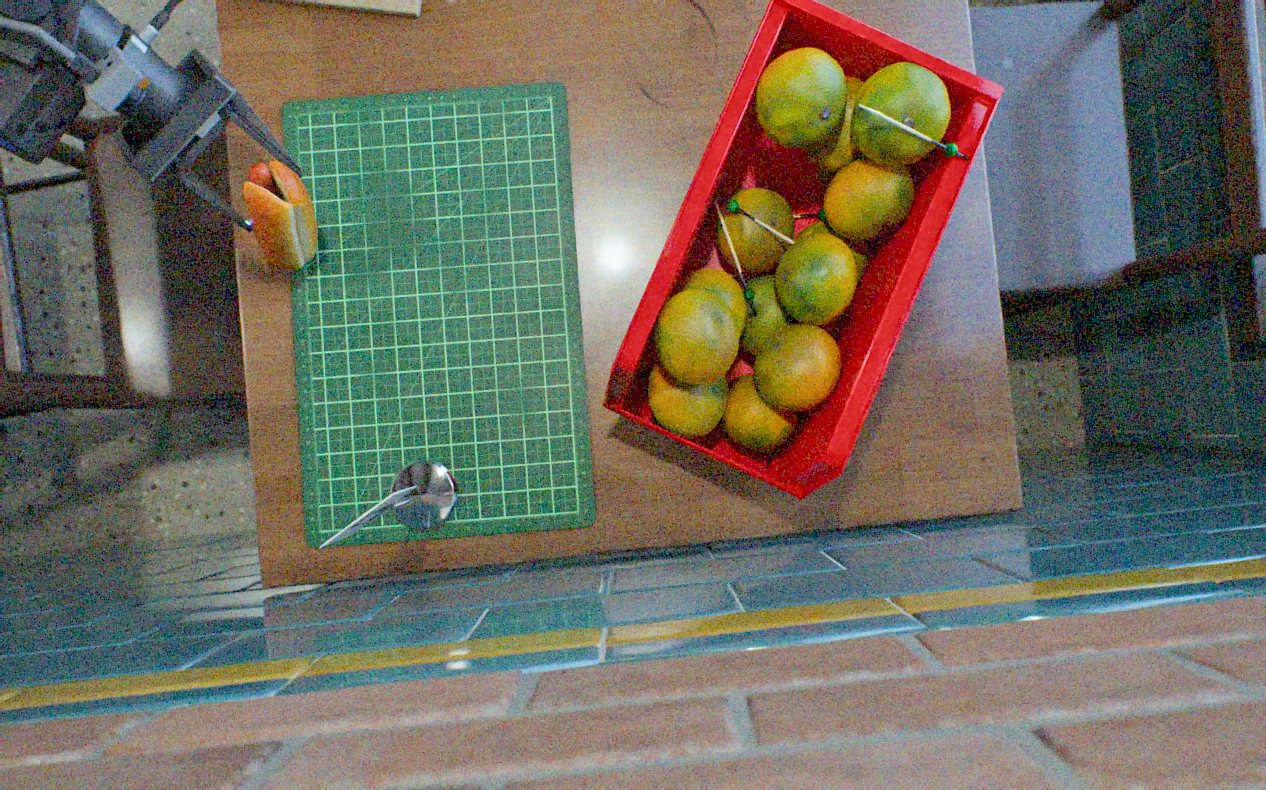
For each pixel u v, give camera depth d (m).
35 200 1.617
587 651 0.521
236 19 0.872
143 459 1.602
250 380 0.859
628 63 0.873
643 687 0.450
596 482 0.858
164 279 1.153
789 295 0.734
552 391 0.858
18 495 1.598
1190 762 0.302
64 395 1.046
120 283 1.152
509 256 0.862
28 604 0.944
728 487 0.858
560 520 0.854
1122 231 1.163
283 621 0.707
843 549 0.778
